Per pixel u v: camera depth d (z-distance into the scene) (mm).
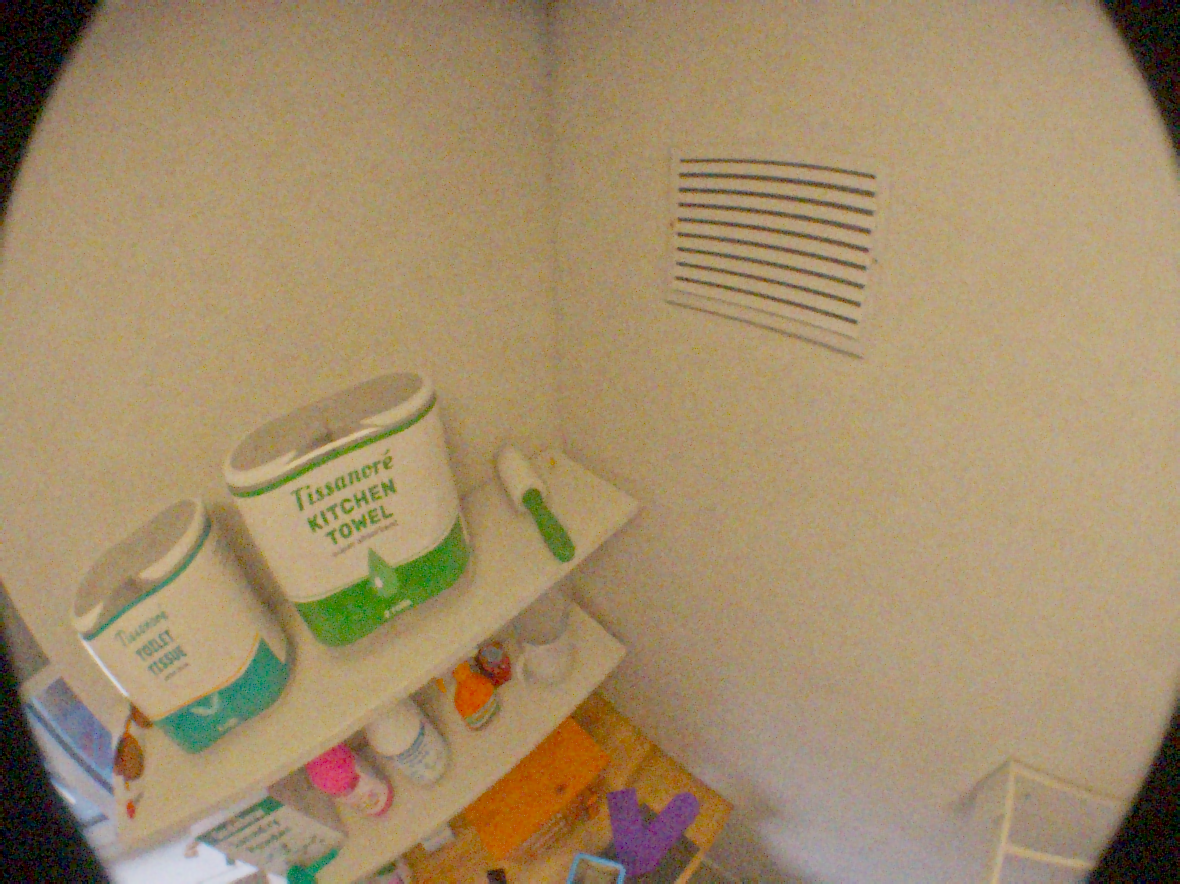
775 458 397
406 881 467
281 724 228
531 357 582
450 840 608
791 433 373
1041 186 111
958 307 210
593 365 567
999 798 155
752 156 293
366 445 271
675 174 358
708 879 984
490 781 491
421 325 428
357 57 242
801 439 366
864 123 213
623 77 355
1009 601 208
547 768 599
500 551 464
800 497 386
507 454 554
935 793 285
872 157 218
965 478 239
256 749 194
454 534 375
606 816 715
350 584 290
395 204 350
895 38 154
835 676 407
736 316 370
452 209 406
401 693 301
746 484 437
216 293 225
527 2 345
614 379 544
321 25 193
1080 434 131
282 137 224
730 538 481
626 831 675
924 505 278
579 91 403
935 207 197
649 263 434
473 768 506
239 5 108
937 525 270
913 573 299
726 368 408
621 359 521
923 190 200
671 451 510
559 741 649
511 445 576
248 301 257
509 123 414
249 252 242
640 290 458
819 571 391
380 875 474
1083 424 127
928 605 289
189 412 227
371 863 319
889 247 241
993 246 168
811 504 378
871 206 233
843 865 470
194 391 229
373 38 243
